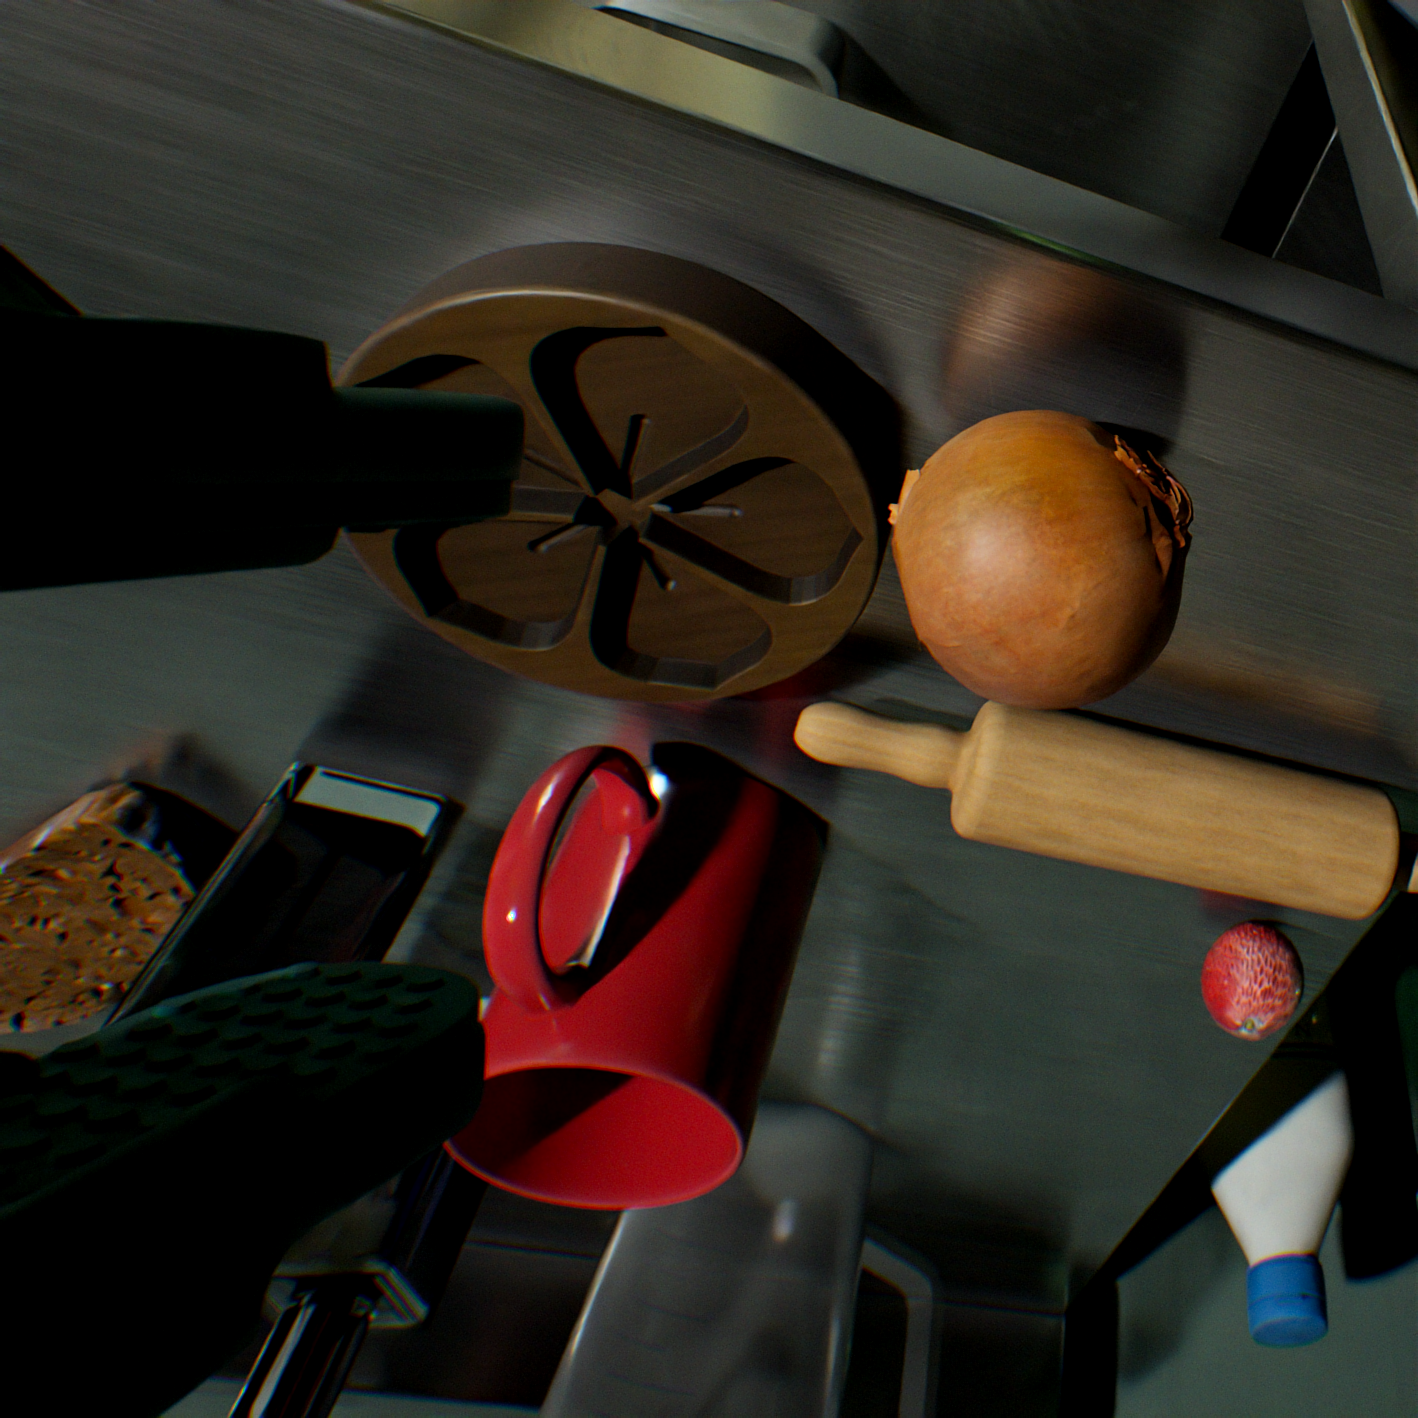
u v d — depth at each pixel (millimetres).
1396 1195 814
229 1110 90
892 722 376
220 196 295
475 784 411
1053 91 973
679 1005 350
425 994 113
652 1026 342
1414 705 410
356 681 383
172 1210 84
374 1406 536
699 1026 350
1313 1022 747
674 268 304
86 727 389
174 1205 84
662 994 350
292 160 291
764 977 378
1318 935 479
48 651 371
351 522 97
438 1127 107
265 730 393
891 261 312
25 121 283
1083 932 471
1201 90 978
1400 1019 618
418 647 377
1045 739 376
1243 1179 682
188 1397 532
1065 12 939
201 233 300
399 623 371
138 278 306
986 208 313
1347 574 377
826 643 350
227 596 362
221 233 300
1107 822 375
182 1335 84
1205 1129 557
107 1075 97
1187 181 1020
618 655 354
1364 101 638
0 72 277
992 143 994
